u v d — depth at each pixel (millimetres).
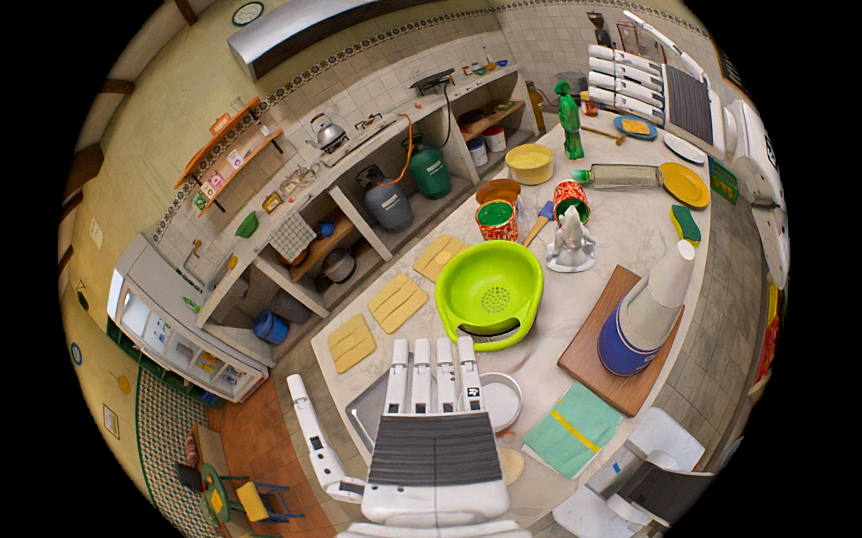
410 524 58
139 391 833
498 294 434
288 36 745
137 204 848
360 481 96
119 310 593
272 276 1501
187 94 798
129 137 509
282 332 1880
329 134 1409
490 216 542
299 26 736
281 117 1414
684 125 90
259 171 1518
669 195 377
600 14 710
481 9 1587
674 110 93
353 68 1495
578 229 357
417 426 132
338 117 1665
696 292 240
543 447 253
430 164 1876
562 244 413
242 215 1581
